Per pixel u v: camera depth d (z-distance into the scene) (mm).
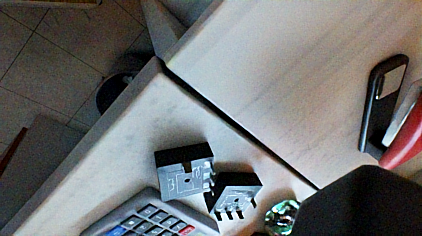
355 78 214
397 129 230
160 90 158
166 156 187
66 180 182
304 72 189
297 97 205
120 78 1045
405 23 191
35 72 924
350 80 214
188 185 203
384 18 181
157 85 155
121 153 182
